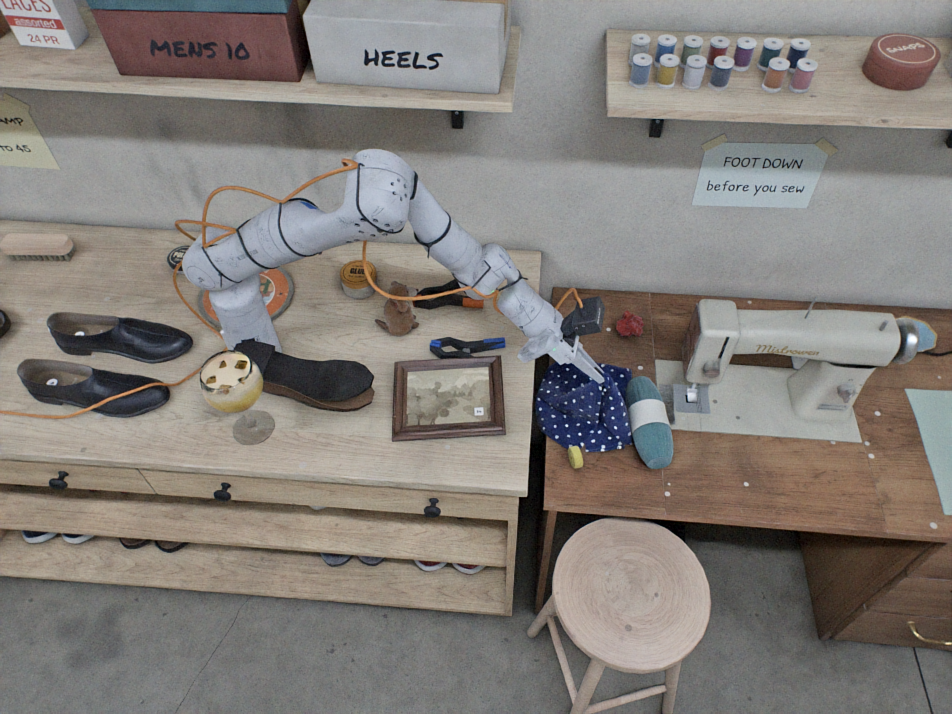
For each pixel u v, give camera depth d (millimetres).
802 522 1412
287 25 1110
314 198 1651
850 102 1135
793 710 1906
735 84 1170
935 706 1912
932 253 1622
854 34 1257
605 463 1495
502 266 1265
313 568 2047
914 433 1535
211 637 2031
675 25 1269
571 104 1406
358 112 1462
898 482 1465
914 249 1617
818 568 2044
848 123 1125
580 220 1632
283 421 1422
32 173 1669
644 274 1748
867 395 1595
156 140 1563
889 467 1486
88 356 1527
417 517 1807
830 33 1259
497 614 1976
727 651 1996
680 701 1920
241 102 1469
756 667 1971
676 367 1647
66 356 1527
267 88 1174
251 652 2005
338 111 1465
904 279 1689
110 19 1123
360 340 1548
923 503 1436
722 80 1146
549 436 1531
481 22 1081
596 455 1507
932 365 1645
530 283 1647
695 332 1423
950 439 1525
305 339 1551
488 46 1097
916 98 1139
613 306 1763
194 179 1639
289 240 1106
